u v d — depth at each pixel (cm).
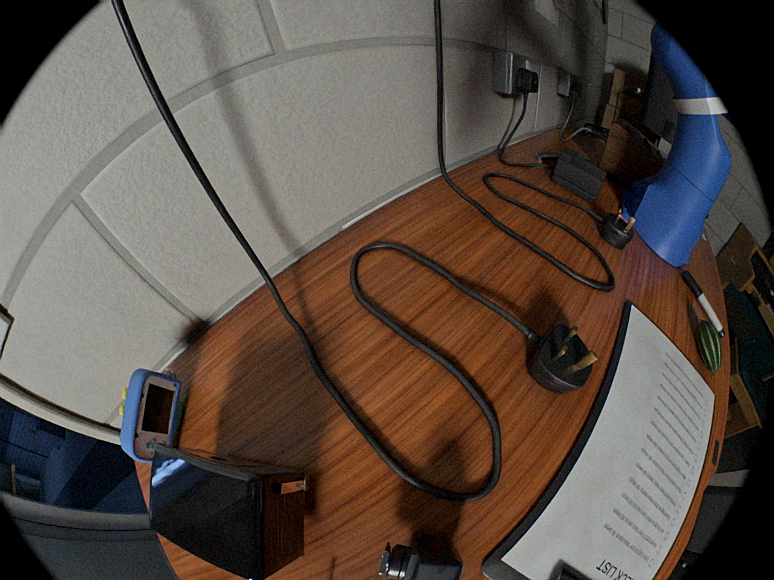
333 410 18.9
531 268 22.8
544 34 20.4
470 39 18.6
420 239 27.5
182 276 21.1
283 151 20.1
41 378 10.0
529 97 35.0
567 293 20.3
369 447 16.8
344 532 13.3
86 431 16.6
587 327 17.9
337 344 22.1
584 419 13.9
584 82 44.5
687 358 11.3
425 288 23.7
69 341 12.9
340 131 22.1
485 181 32.1
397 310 22.9
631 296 18.0
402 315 22.5
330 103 19.0
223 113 13.8
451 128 30.8
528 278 22.2
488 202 29.8
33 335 8.4
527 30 18.9
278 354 22.6
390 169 30.2
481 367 18.5
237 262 25.0
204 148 15.0
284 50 12.3
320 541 13.0
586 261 21.8
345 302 24.5
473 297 21.0
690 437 7.1
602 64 42.5
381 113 23.1
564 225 24.6
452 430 16.4
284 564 8.9
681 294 15.4
